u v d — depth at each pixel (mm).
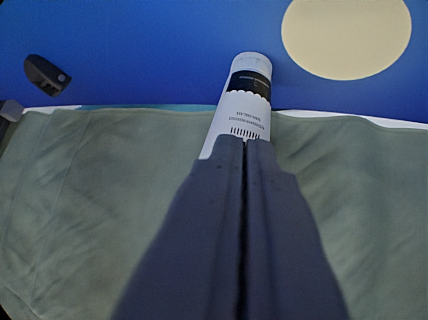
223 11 163
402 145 232
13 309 238
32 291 242
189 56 217
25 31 197
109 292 232
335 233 204
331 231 207
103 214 271
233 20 169
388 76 179
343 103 232
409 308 158
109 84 283
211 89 261
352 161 225
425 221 188
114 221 265
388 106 215
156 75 253
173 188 272
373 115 236
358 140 233
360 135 235
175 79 255
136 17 178
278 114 276
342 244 197
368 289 177
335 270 189
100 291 232
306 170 246
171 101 299
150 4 164
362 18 137
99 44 214
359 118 243
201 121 301
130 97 306
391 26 134
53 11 172
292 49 184
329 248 201
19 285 253
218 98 274
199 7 162
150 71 248
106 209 273
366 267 184
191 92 273
